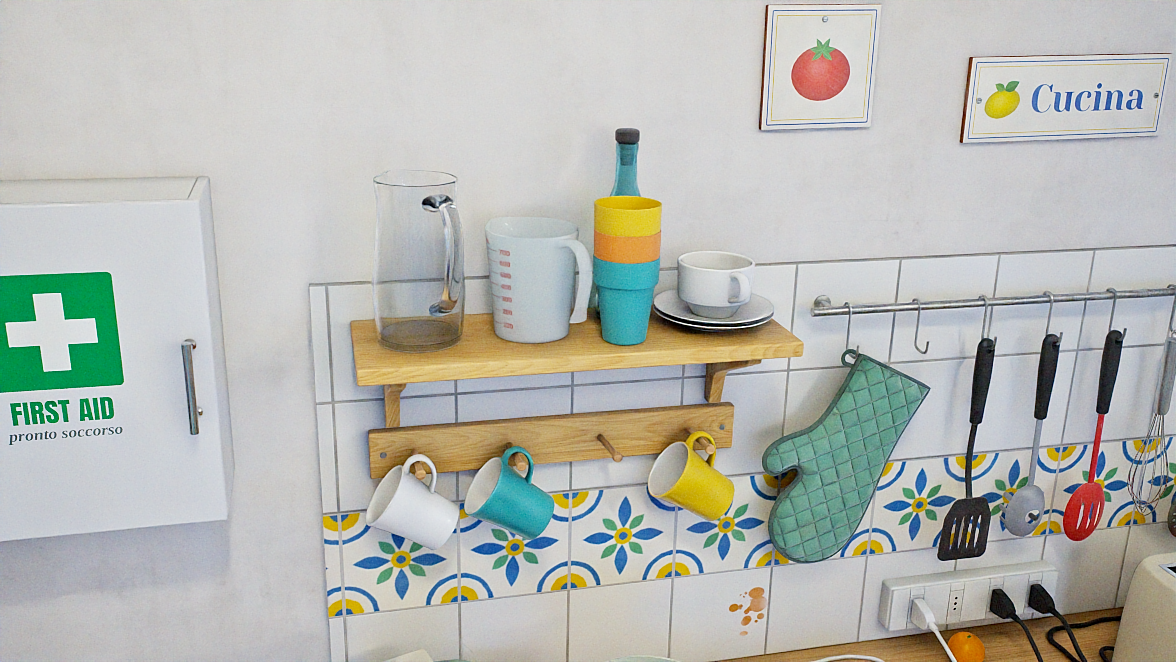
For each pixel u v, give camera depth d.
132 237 1.093
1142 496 1.695
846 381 1.434
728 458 1.493
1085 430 1.630
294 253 1.273
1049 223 1.514
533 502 1.340
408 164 1.274
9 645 1.336
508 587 1.469
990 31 1.403
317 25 1.203
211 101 1.200
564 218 1.340
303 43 1.205
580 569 1.488
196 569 1.365
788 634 1.612
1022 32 1.414
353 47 1.219
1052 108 1.448
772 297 1.433
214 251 1.229
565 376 1.395
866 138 1.406
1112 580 1.737
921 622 1.587
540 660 1.520
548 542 1.463
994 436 1.592
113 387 1.134
